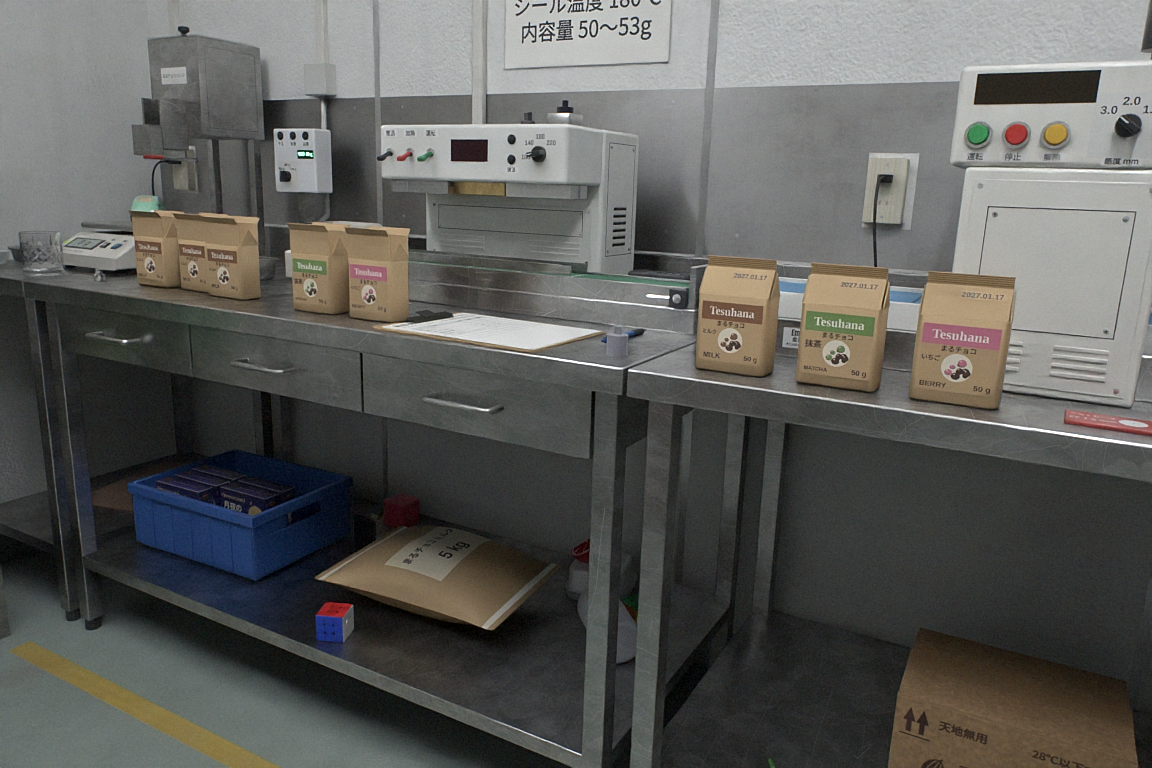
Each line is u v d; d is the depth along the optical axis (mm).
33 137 2283
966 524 1633
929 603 1695
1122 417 951
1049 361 1042
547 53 1885
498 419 1308
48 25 2277
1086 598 1553
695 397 1102
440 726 1723
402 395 1397
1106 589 1534
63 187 2369
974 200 1051
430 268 1673
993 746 1183
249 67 2246
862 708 1495
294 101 2289
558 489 2093
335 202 2282
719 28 1693
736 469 1779
